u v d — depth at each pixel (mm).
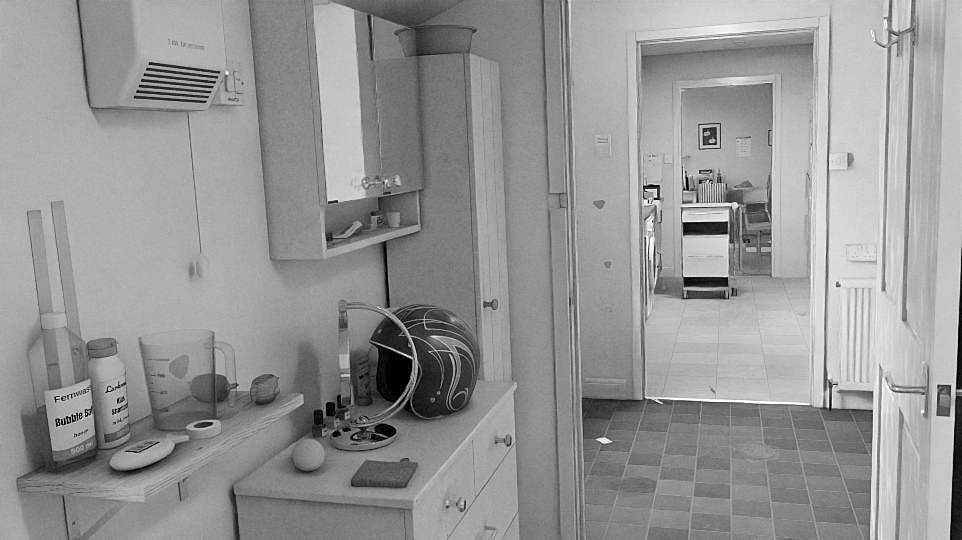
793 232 8738
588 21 4616
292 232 1797
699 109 12760
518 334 2691
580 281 4855
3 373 1152
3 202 1153
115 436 1276
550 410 2701
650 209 7210
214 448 1263
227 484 1667
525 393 2716
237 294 1702
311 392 2004
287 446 1895
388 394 2112
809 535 3126
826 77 4312
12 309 1167
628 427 4401
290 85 1745
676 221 9038
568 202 2584
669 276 9151
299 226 1790
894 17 2073
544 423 2714
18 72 1177
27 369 1192
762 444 4072
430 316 2003
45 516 1223
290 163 1773
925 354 1586
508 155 2609
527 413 2725
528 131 2580
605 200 4742
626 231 4736
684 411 4620
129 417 1395
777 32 4383
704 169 12875
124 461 1155
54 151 1240
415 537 1576
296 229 1793
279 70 1747
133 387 1404
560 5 2495
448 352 1975
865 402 4506
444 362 1970
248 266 1742
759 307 7344
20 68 1181
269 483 1656
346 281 2189
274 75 1752
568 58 2553
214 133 1627
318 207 1771
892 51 2104
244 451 1726
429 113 2304
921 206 1670
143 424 1388
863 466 3749
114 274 1361
